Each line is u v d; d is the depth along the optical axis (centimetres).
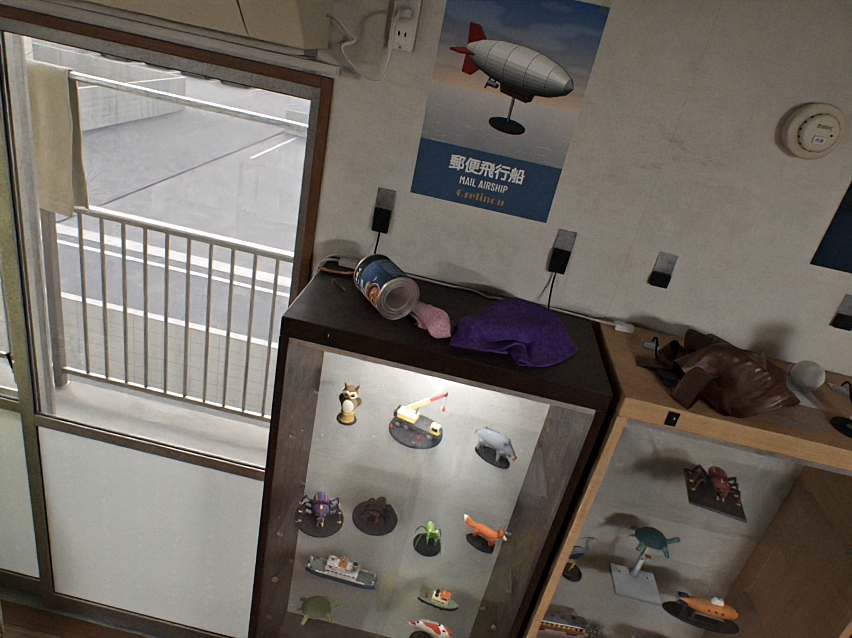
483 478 154.8
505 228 128.9
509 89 117.2
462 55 115.8
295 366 117.4
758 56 109.7
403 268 135.7
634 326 132.6
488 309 115.3
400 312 112.6
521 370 104.4
